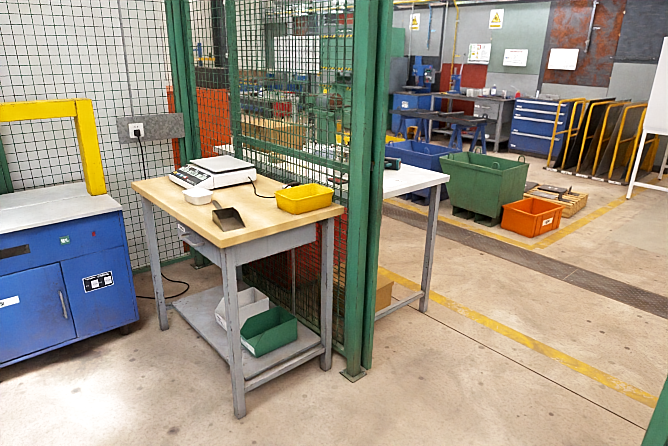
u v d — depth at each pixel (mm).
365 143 1793
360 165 1826
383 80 1722
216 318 2348
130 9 2545
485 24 7780
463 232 4047
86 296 2245
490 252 3647
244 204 1955
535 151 7057
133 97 2839
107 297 2319
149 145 2844
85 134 2236
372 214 1939
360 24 1653
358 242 1945
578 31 6694
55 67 2513
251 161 2526
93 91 2543
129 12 2681
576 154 6273
